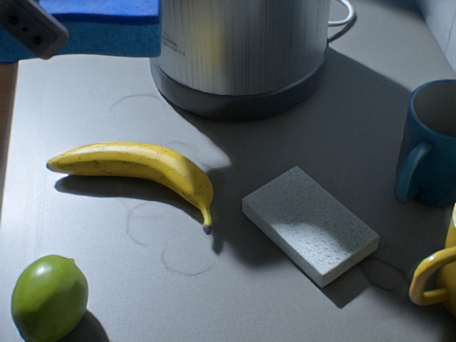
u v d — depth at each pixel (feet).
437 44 2.764
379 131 2.438
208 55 2.293
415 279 1.778
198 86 2.405
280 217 2.099
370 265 2.057
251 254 2.095
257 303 1.978
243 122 2.487
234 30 2.204
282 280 2.029
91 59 2.754
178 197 2.255
